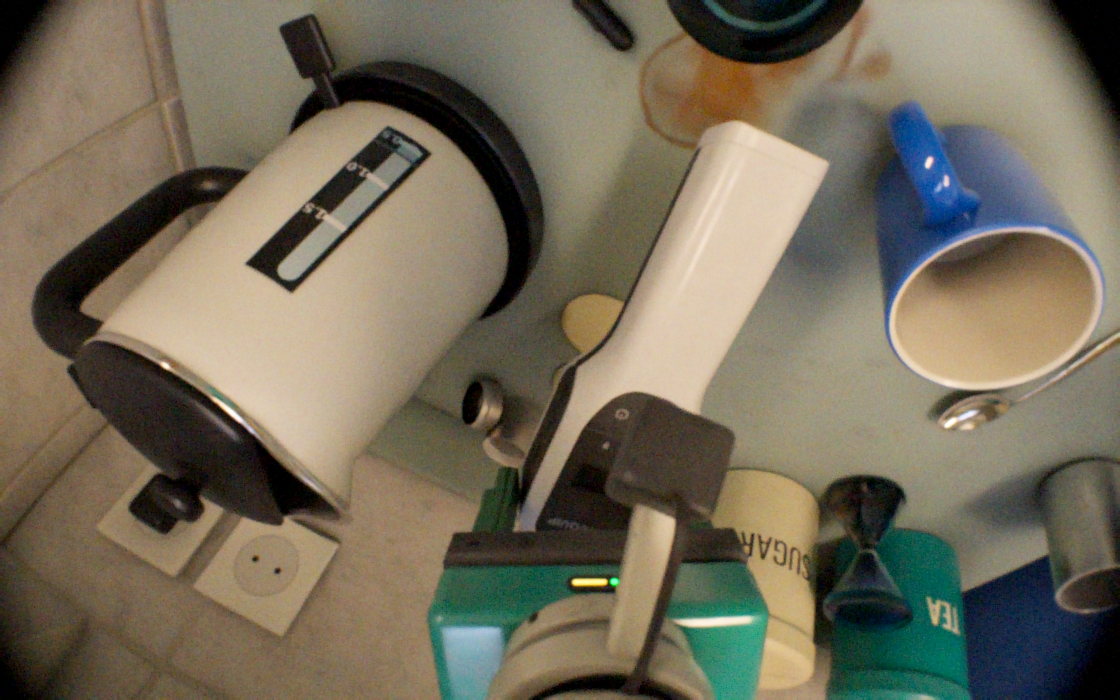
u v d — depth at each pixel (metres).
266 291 0.210
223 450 0.196
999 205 0.171
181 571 0.402
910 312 0.236
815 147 0.257
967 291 0.245
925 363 0.218
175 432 0.197
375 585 0.443
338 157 0.254
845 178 0.262
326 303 0.222
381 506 0.484
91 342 0.195
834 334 0.328
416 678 0.408
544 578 0.182
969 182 0.188
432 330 0.273
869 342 0.323
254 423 0.195
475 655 0.172
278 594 0.408
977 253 0.255
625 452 0.129
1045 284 0.207
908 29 0.207
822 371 0.351
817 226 0.285
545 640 0.145
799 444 0.406
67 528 0.399
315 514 0.242
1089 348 0.269
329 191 0.241
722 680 0.171
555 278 0.373
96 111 0.327
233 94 0.352
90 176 0.345
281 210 0.230
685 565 0.185
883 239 0.223
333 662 0.400
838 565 0.461
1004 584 0.462
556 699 0.126
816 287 0.311
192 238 0.224
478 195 0.293
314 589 0.428
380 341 0.242
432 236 0.266
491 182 0.303
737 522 0.413
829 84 0.235
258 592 0.405
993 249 0.248
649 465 0.125
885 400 0.349
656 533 0.134
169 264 0.214
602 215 0.326
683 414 0.130
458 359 0.476
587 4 0.238
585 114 0.286
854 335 0.323
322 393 0.218
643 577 0.135
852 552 0.448
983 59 0.203
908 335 0.224
